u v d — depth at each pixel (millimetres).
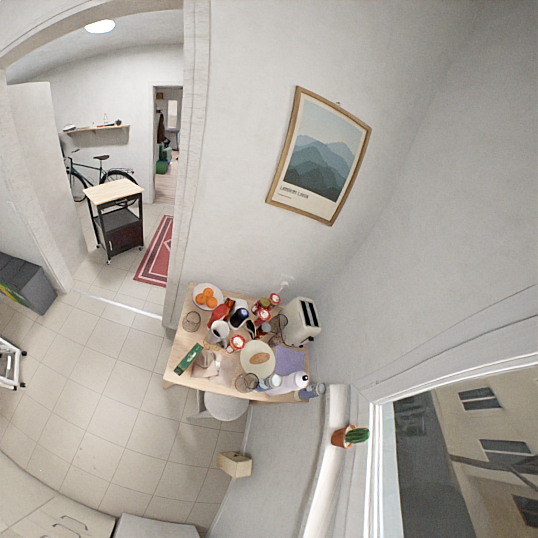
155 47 1256
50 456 827
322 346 633
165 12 481
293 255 696
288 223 607
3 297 1838
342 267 604
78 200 3378
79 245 2078
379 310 324
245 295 1002
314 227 562
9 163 853
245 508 357
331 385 382
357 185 350
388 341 236
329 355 558
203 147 535
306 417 509
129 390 1257
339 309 584
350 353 426
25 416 1023
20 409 1055
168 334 1589
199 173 611
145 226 2738
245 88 335
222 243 806
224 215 701
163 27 756
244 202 627
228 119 434
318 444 326
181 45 1162
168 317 1481
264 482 434
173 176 4357
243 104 379
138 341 1547
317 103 249
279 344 764
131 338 1567
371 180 295
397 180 198
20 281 1400
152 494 673
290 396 577
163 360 1427
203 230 792
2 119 651
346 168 338
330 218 495
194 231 813
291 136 375
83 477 745
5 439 830
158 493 679
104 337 1569
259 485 444
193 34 233
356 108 167
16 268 1509
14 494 324
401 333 183
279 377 521
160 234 2586
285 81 256
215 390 652
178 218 785
